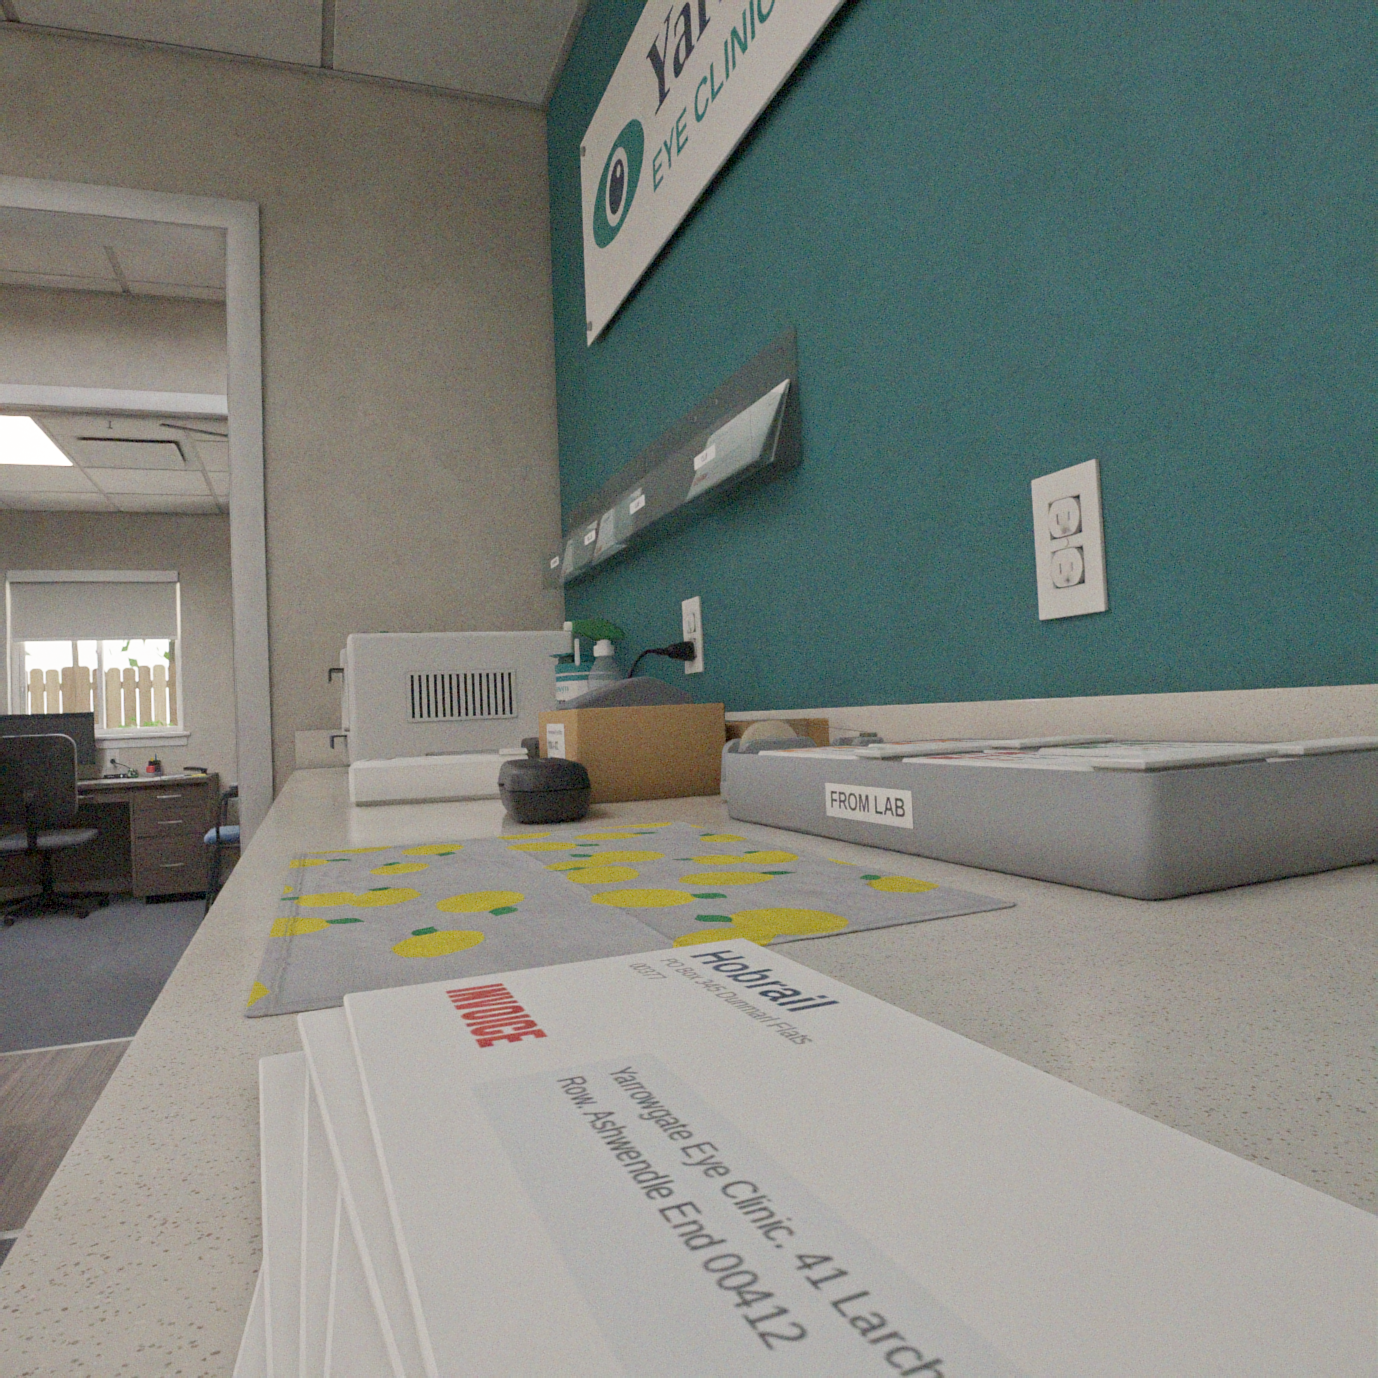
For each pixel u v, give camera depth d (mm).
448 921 392
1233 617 612
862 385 1016
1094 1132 135
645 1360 91
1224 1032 224
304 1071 210
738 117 1225
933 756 557
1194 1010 241
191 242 2044
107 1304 133
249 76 2036
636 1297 102
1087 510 720
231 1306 133
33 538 5926
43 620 5957
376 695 1613
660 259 1575
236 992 299
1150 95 652
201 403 3163
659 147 1499
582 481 2066
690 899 417
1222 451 614
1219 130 603
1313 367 553
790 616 1189
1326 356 545
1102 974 277
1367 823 417
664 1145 139
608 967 240
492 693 1685
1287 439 571
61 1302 134
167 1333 127
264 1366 115
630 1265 108
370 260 2116
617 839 632
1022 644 800
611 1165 133
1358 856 414
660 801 904
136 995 3593
